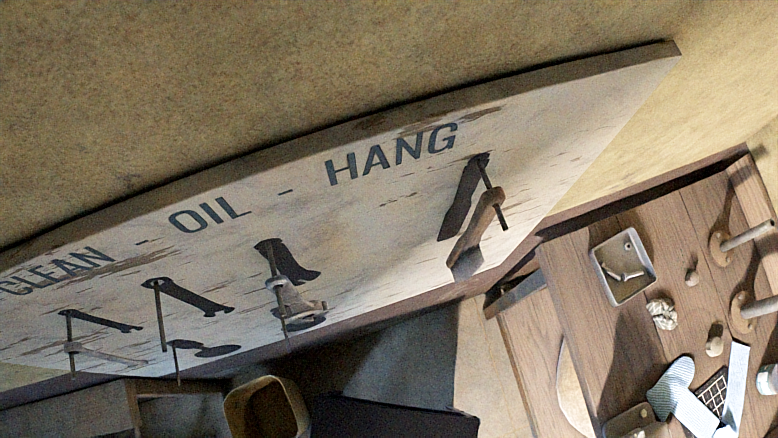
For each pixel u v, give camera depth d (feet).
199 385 4.797
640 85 1.285
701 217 3.255
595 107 1.337
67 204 0.970
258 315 2.404
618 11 1.014
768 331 2.981
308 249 1.672
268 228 1.365
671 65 1.215
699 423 2.778
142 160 0.947
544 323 5.166
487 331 5.788
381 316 4.606
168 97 0.804
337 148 1.072
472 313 5.853
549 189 2.038
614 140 1.949
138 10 0.601
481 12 0.891
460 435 3.806
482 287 5.288
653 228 3.225
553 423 4.840
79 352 1.385
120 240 1.085
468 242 1.719
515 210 2.175
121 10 0.586
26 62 0.574
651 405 2.818
